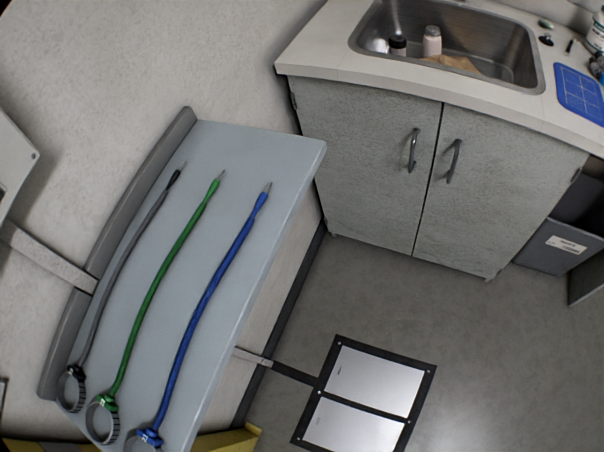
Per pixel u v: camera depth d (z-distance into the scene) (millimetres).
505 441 918
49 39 232
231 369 933
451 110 595
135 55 365
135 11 329
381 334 1208
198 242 407
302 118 801
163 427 303
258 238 397
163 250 409
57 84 270
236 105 629
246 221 402
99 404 318
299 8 710
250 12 555
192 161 472
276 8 626
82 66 294
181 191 449
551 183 619
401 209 989
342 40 646
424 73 564
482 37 731
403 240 1156
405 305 1244
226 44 533
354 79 605
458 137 649
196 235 412
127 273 402
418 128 679
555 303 1122
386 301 1263
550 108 492
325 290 1320
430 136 684
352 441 1030
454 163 665
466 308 1195
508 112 510
